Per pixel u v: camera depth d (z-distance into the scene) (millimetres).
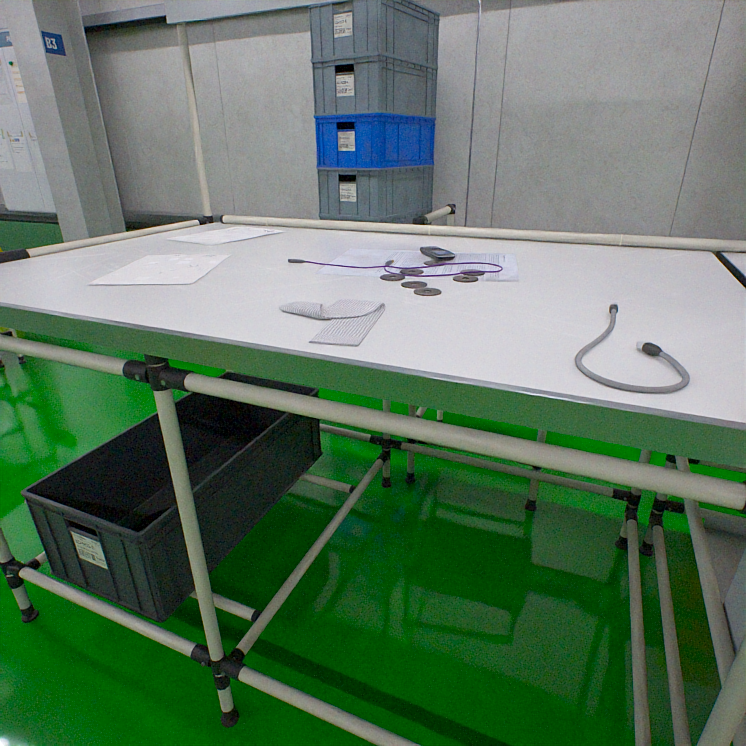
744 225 2611
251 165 3636
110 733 1127
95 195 4013
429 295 882
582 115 2711
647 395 523
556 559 1590
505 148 2924
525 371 582
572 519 1760
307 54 3172
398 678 1238
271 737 1116
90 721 1151
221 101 3537
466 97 2903
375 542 1667
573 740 1105
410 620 1390
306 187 3528
